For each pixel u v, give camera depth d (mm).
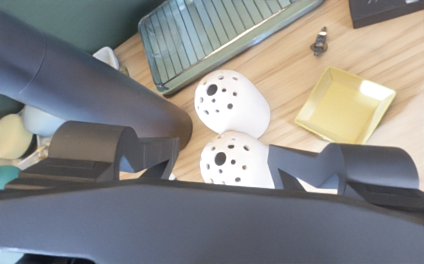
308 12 439
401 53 367
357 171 80
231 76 352
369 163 81
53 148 83
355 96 373
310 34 428
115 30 627
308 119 392
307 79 413
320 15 429
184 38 533
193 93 496
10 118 615
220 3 517
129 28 634
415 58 359
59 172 73
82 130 85
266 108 406
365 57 385
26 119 586
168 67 532
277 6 463
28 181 68
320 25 425
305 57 423
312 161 101
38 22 554
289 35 443
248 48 470
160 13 559
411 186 79
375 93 360
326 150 92
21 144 605
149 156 111
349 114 371
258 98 376
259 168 324
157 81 519
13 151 601
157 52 555
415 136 338
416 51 360
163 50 549
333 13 421
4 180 542
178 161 474
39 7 530
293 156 119
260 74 448
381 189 76
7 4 508
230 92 343
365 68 382
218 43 496
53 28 575
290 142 401
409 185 79
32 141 625
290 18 430
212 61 491
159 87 514
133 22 624
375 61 378
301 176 110
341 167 82
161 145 125
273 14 423
